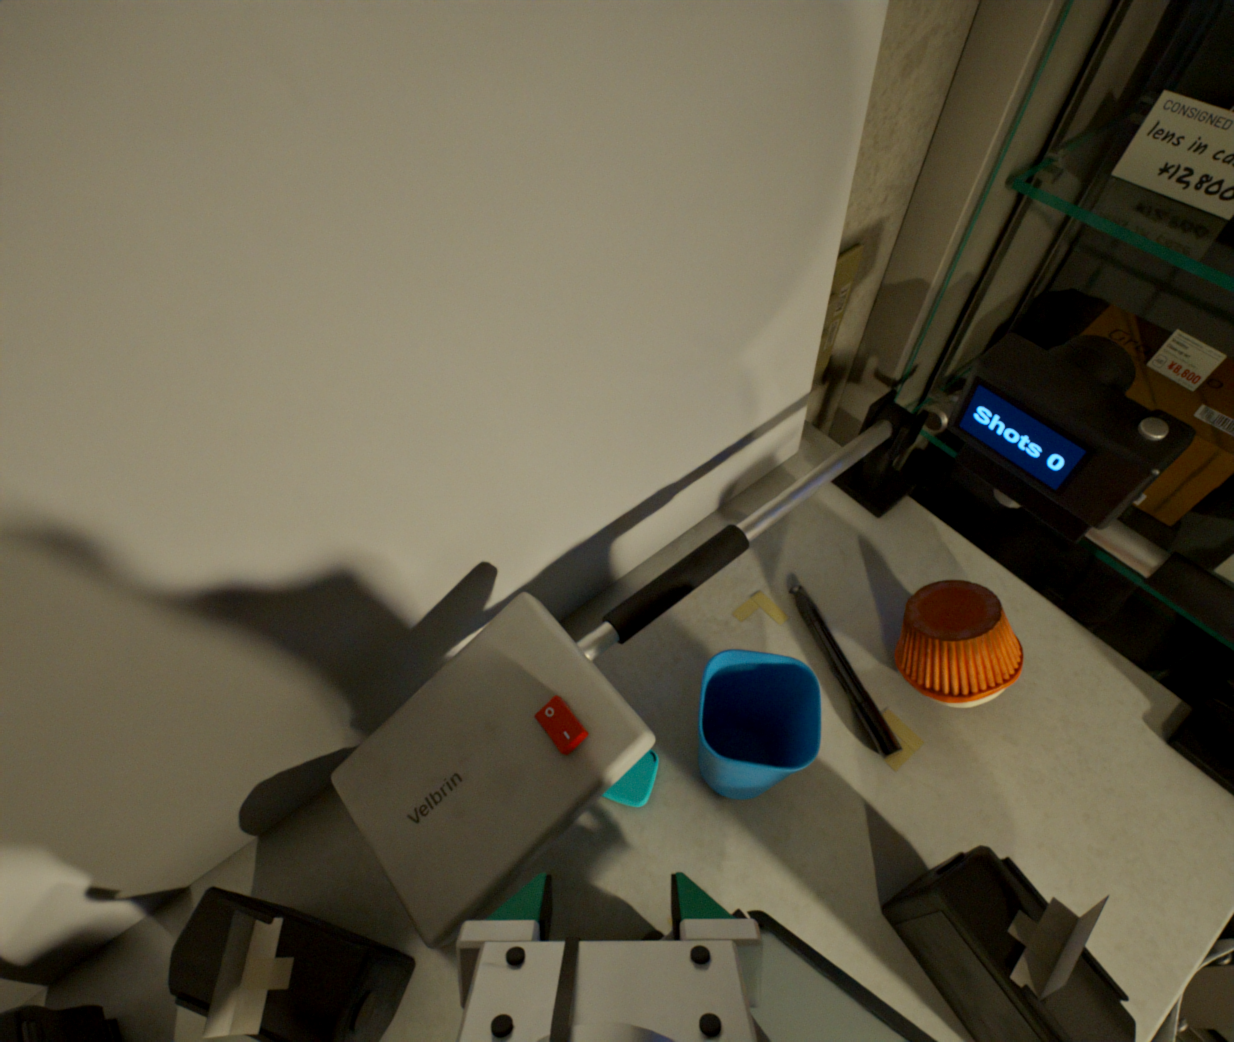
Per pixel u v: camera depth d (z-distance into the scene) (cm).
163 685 30.9
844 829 42.3
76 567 25.2
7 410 20.9
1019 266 68.9
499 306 30.2
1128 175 51.2
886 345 62.6
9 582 24.0
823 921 39.5
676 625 50.2
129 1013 37.6
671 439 45.4
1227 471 58.2
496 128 25.4
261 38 19.5
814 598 51.3
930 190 51.6
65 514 23.8
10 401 20.9
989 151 47.0
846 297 55.6
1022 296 76.0
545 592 46.8
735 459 52.8
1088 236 72.4
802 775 44.1
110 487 24.3
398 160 23.9
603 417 39.5
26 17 16.5
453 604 41.0
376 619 37.4
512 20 23.5
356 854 41.9
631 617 41.1
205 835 39.1
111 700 29.6
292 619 33.5
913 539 54.1
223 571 29.3
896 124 45.7
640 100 28.6
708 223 35.5
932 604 43.7
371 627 37.5
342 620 35.8
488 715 36.2
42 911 34.5
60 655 26.9
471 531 38.1
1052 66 44.9
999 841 41.8
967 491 81.1
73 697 28.4
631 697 47.2
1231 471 57.9
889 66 41.3
